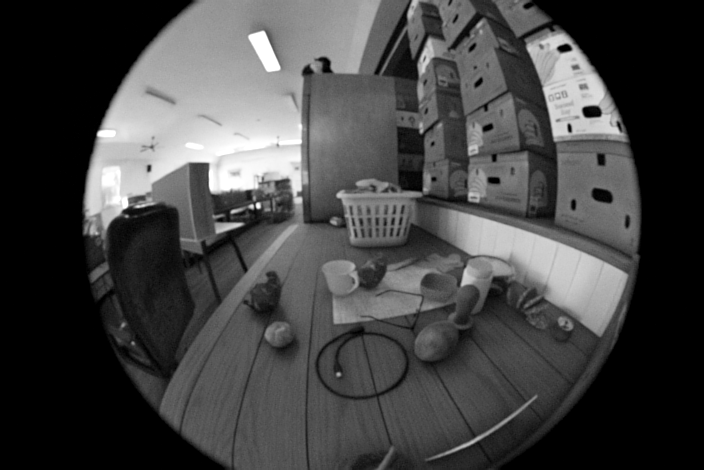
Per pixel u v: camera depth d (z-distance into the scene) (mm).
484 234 636
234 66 1933
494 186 631
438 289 478
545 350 170
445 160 925
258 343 283
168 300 408
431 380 211
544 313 260
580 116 157
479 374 195
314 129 1315
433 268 622
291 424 129
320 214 1478
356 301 455
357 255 777
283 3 856
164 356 232
